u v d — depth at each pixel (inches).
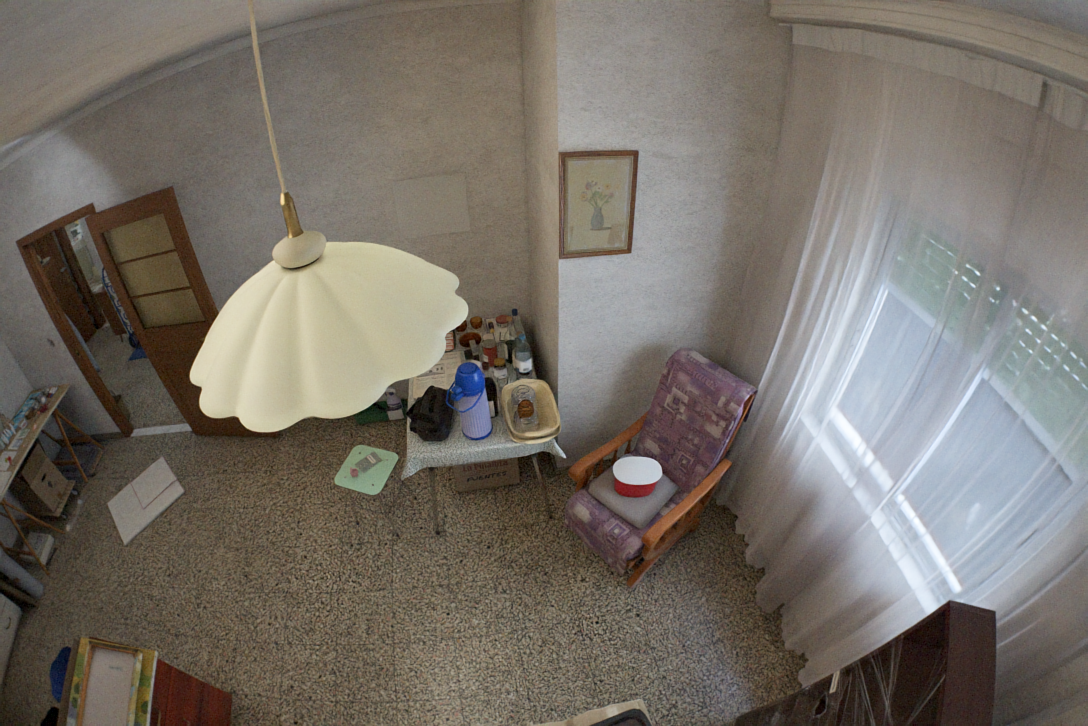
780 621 77.29
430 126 87.51
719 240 78.93
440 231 103.32
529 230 106.09
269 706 63.51
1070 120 15.24
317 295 18.46
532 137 84.22
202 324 97.03
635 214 73.26
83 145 64.75
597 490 87.10
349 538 98.48
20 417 85.52
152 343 99.50
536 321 115.17
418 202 97.84
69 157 64.68
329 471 114.67
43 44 16.60
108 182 73.02
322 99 78.52
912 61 31.83
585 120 62.02
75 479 101.74
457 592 88.58
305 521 101.54
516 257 111.19
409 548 97.07
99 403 110.23
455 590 88.95
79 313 169.04
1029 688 19.98
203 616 76.98
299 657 73.55
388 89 80.57
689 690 68.74
